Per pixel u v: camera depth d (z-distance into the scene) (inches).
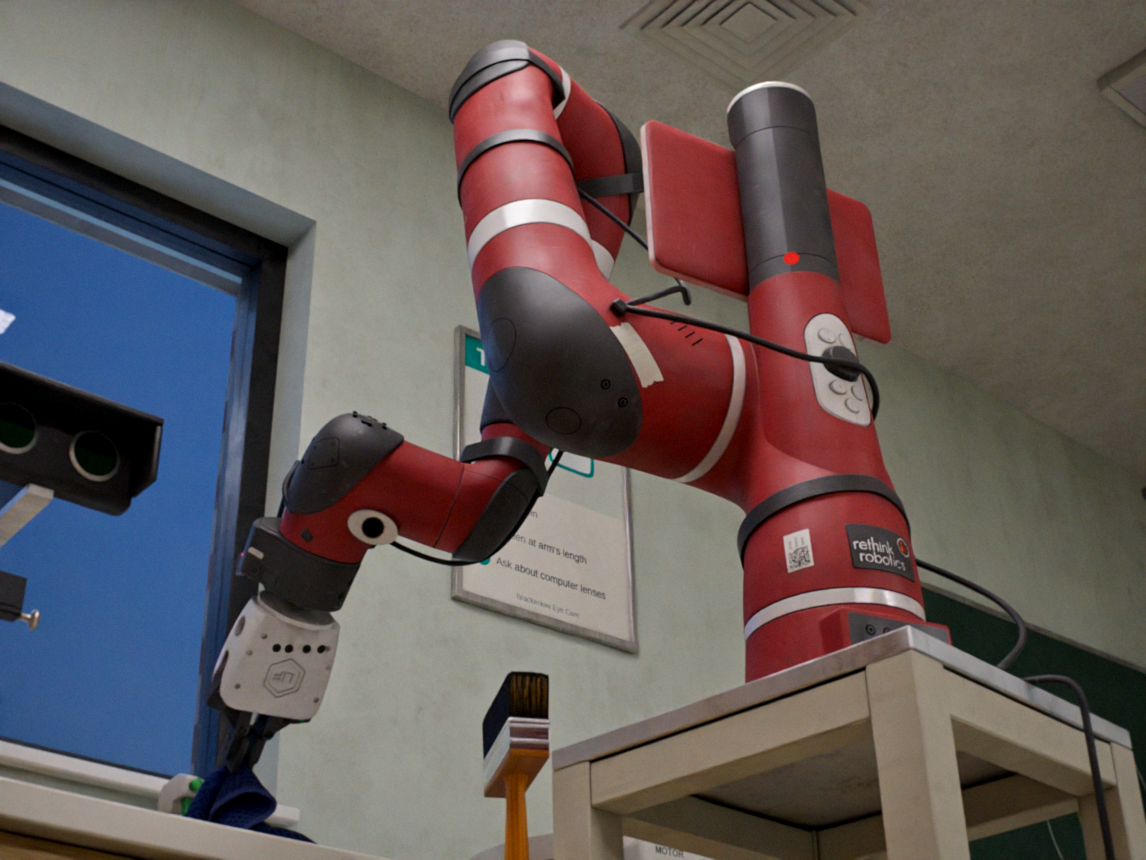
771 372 49.60
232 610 84.38
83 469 53.88
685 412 49.03
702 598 105.36
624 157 62.88
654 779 40.82
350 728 82.08
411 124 106.65
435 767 84.63
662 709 98.22
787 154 53.80
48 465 53.16
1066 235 124.41
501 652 91.45
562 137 60.82
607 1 101.55
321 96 101.86
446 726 86.38
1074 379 143.12
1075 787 42.55
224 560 86.63
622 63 106.53
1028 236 124.40
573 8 101.99
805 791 45.88
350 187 99.99
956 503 132.45
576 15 102.54
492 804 86.08
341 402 91.64
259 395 92.11
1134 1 102.34
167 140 91.31
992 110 111.51
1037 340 137.35
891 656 37.12
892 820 35.26
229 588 84.99
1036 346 138.17
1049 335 136.73
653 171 52.91
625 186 62.75
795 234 51.92
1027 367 141.09
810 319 50.02
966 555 129.97
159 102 92.15
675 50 104.91
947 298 131.45
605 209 60.05
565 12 102.27
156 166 91.66
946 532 129.40
